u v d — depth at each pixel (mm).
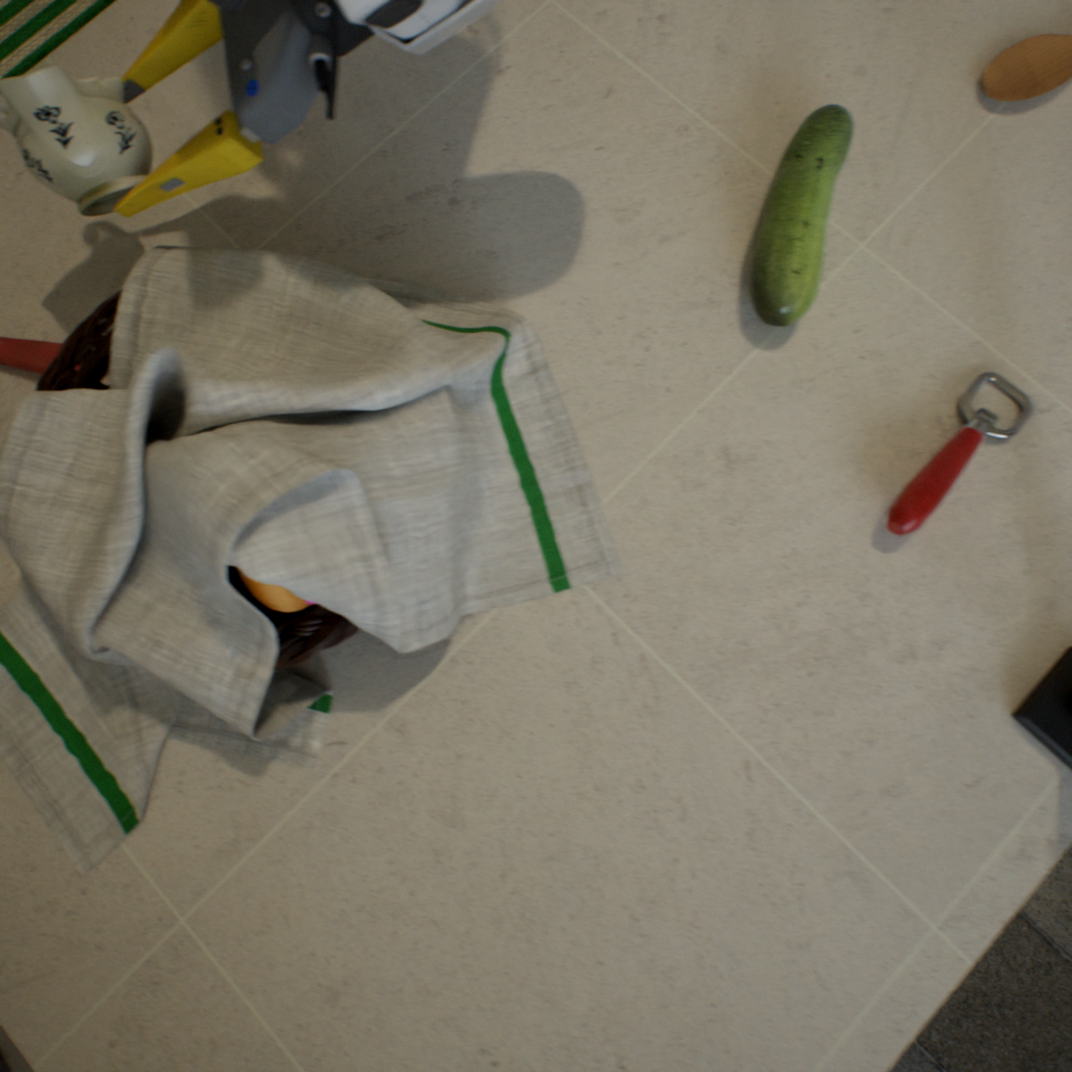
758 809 416
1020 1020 1043
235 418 327
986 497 452
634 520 455
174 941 410
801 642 436
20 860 422
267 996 402
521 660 439
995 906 401
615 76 528
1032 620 435
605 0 543
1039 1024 1041
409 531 369
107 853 419
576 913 407
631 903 407
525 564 450
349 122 527
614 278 493
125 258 508
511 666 438
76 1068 397
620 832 416
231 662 365
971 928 399
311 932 409
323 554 323
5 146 531
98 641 369
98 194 389
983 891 403
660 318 485
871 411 466
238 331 416
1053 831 409
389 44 541
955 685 428
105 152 380
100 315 410
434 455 380
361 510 337
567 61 532
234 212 513
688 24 536
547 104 525
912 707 426
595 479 462
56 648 446
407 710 434
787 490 457
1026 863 405
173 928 411
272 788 427
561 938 404
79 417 394
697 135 515
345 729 433
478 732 430
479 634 443
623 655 437
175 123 531
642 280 492
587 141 517
